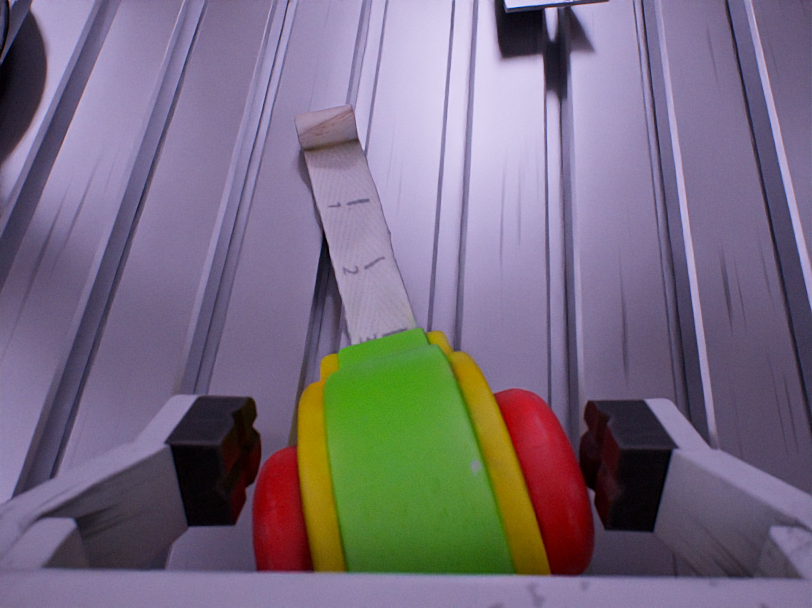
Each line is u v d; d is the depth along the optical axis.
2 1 0.200
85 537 0.073
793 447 0.145
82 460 0.146
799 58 0.199
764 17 0.207
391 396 0.092
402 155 0.184
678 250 0.175
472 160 0.183
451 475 0.081
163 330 0.160
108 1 0.220
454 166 0.196
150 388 0.153
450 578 0.050
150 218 0.175
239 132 0.188
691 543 0.081
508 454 0.085
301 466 0.087
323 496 0.083
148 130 0.193
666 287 0.177
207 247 0.171
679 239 0.175
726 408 0.150
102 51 0.204
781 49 0.201
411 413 0.088
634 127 0.187
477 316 0.161
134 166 0.185
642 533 0.138
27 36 0.207
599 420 0.092
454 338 0.171
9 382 0.154
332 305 0.176
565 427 0.160
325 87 0.196
